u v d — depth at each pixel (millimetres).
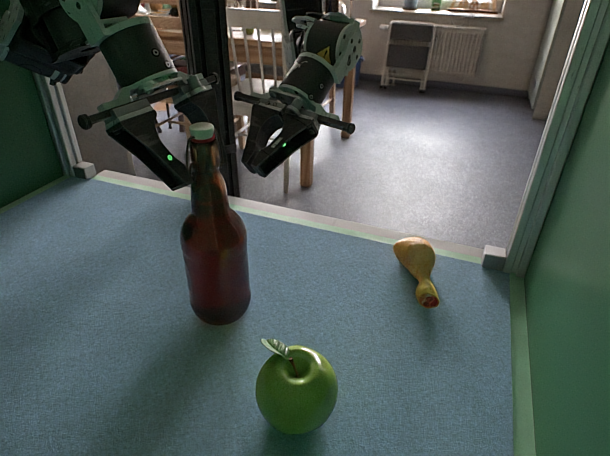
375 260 661
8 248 669
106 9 398
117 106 399
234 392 462
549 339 450
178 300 579
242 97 574
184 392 461
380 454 409
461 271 642
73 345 512
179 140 2921
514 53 3775
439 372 489
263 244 691
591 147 448
